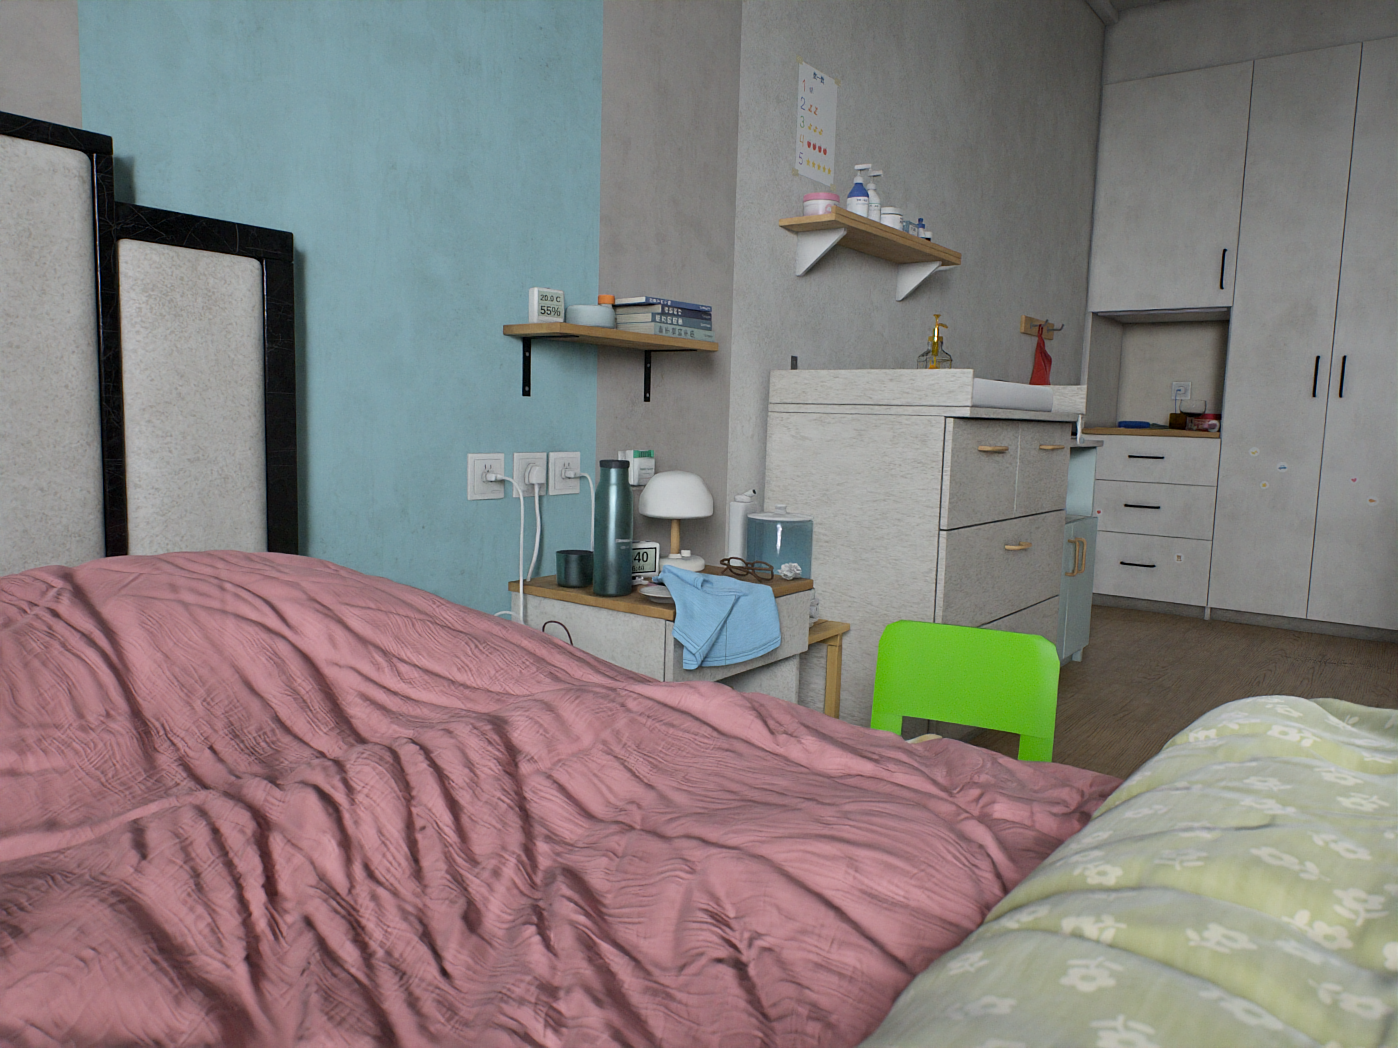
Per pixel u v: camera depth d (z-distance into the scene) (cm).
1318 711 70.9
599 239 203.5
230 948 51.6
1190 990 33.6
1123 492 462.8
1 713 73.5
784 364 263.7
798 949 51.3
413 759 69.7
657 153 215.5
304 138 150.6
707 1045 47.2
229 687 84.9
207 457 135.7
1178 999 33.1
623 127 206.2
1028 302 407.2
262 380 142.2
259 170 145.5
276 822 61.5
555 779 76.5
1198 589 446.7
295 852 59.2
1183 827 49.9
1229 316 469.3
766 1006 49.1
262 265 141.9
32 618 84.0
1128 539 463.0
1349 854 46.2
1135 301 453.8
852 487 242.3
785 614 194.8
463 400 179.2
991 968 38.5
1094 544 354.1
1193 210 437.0
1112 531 511.6
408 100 164.5
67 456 121.7
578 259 199.2
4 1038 43.5
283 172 148.4
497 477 182.1
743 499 234.0
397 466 169.2
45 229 117.8
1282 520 425.1
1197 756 61.0
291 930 54.5
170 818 60.0
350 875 58.7
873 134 291.1
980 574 248.4
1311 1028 33.5
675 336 203.1
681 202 223.5
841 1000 48.2
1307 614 422.1
